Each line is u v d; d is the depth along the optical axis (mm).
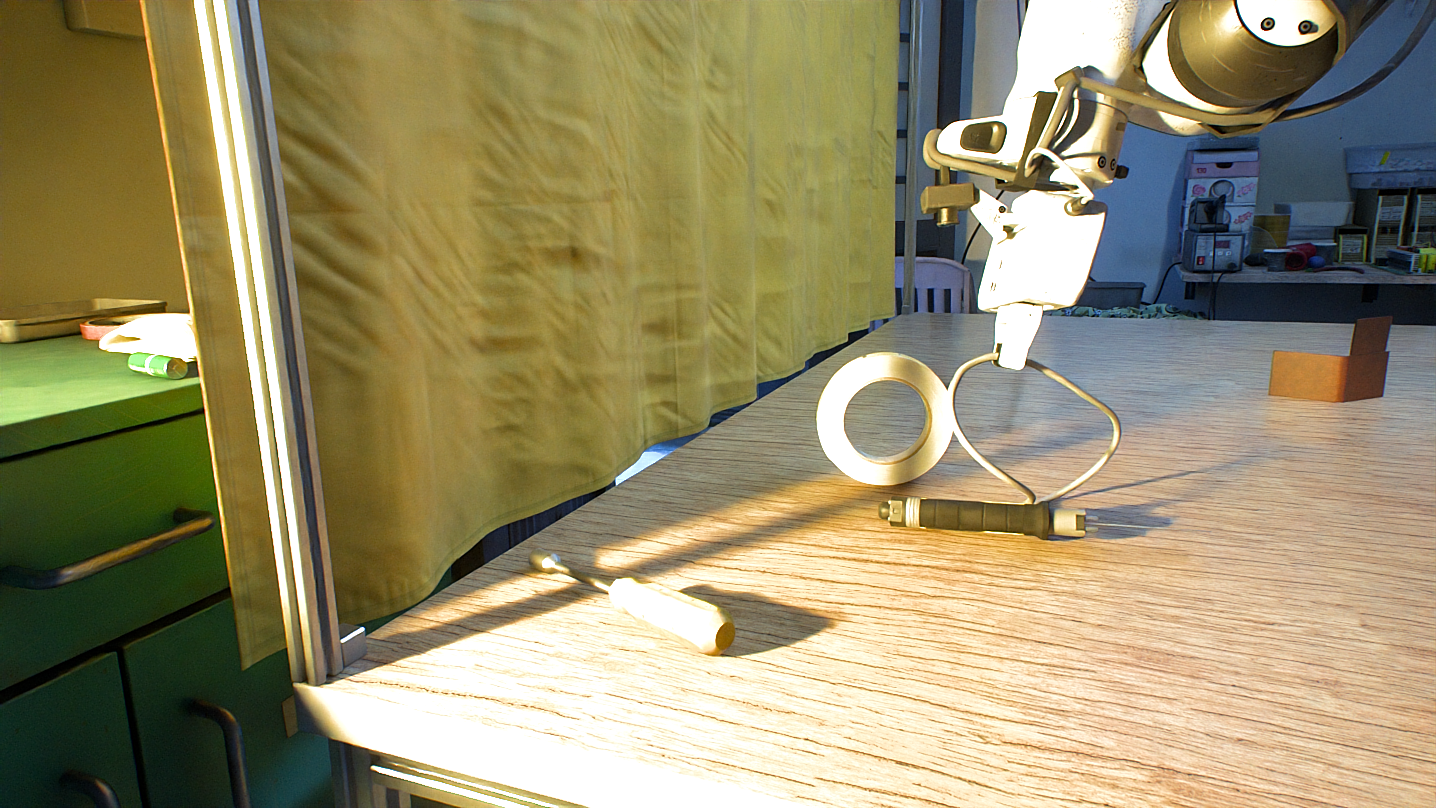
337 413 571
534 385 775
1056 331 1688
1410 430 994
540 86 749
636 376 938
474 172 699
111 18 945
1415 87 2884
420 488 628
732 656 546
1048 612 594
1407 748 451
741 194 1122
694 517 777
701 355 1041
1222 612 590
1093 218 615
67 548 546
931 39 3122
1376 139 2946
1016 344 698
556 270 786
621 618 597
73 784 548
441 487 671
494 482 754
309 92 536
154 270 1031
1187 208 2918
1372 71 2915
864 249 1729
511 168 728
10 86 894
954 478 865
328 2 538
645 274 958
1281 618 582
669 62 946
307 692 528
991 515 706
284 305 489
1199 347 1496
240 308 524
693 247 1006
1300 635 560
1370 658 533
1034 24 683
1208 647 547
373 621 775
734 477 882
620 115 876
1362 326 1104
